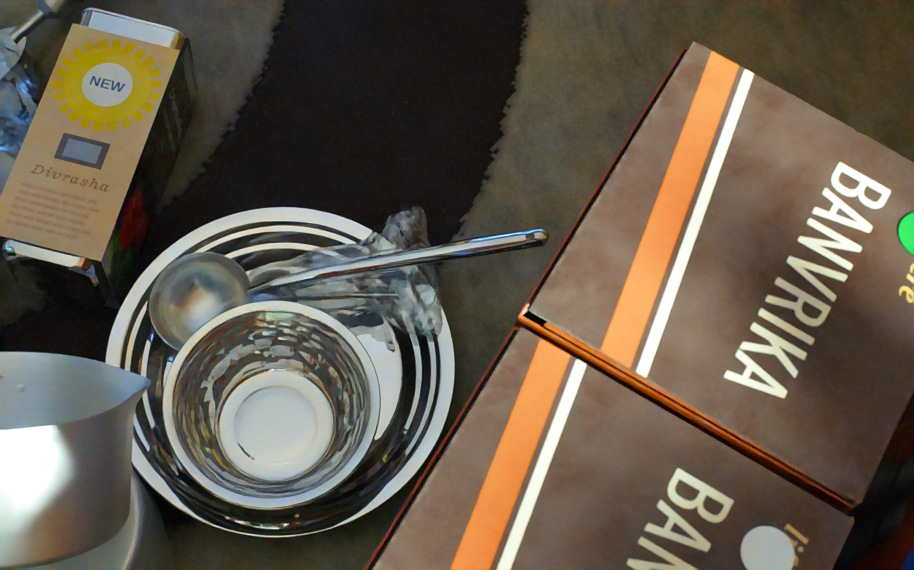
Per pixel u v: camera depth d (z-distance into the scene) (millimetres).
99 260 1023
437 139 1201
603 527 639
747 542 641
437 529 631
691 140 715
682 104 722
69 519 829
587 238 689
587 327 671
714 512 645
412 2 1252
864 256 700
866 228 706
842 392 673
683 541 639
